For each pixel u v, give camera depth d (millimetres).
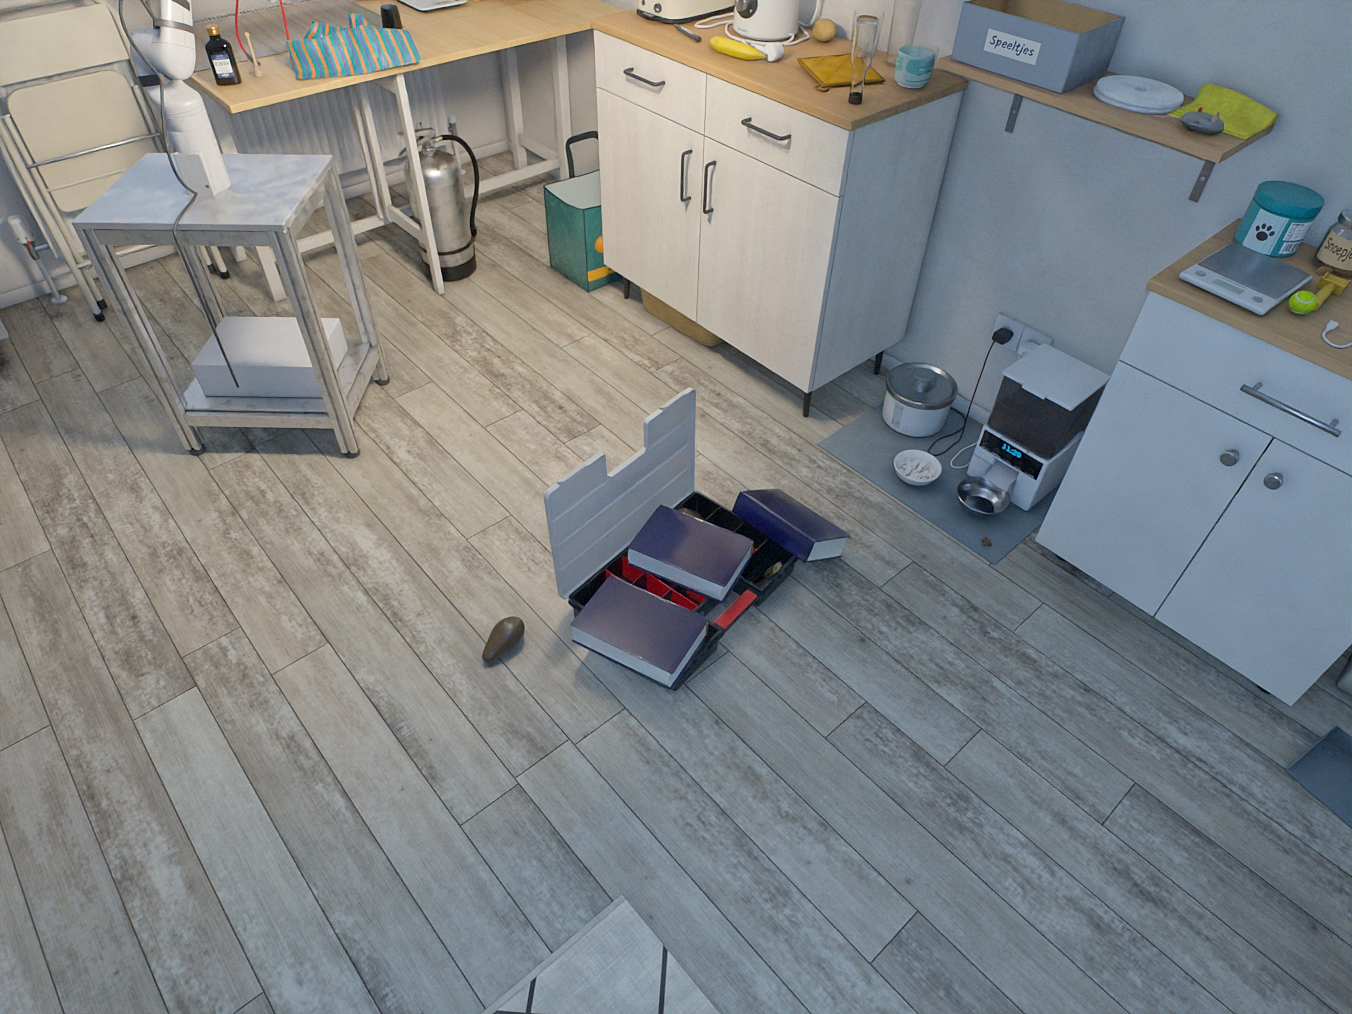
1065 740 1715
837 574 2016
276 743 1669
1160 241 1833
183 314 2738
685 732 1710
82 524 2072
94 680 1759
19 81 2325
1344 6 1417
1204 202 1730
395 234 3142
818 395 2506
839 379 2564
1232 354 1455
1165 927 1458
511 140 3660
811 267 2067
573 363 2590
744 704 1759
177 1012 1329
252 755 1650
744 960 1409
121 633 1845
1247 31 1539
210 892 1463
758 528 1999
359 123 2682
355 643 1843
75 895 1451
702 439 2352
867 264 2137
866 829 1575
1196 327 1481
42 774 1607
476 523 2107
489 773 1637
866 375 2582
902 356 2551
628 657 1701
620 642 1703
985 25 1683
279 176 1955
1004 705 1771
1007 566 2046
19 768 1614
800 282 2119
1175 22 1619
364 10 2657
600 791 1617
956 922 1459
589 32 2943
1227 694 1799
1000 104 1962
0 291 2724
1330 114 1502
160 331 2668
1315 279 1515
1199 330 1479
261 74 2222
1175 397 1568
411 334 2682
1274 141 1587
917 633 1898
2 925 1411
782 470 2270
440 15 2641
